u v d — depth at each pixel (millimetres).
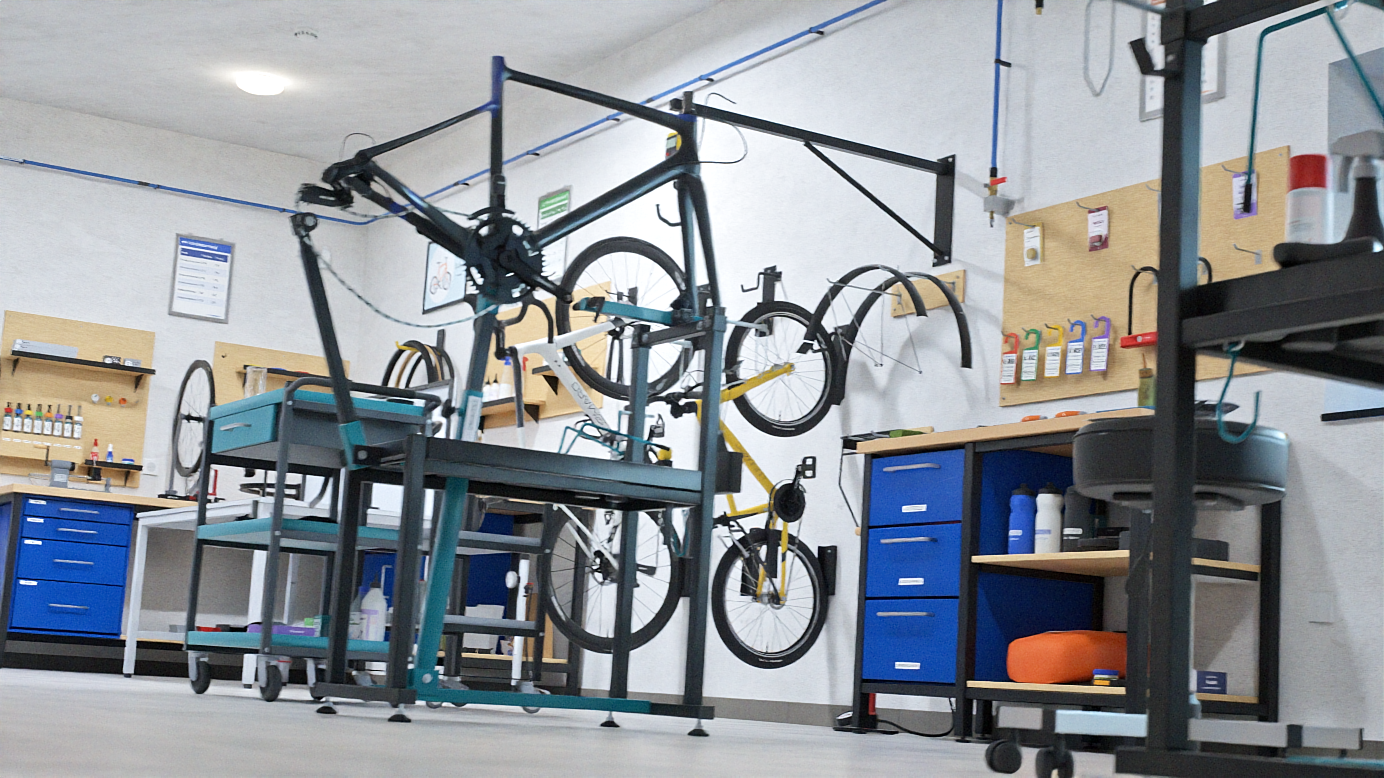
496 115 4552
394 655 4096
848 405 7169
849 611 6995
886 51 7265
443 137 10712
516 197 9817
